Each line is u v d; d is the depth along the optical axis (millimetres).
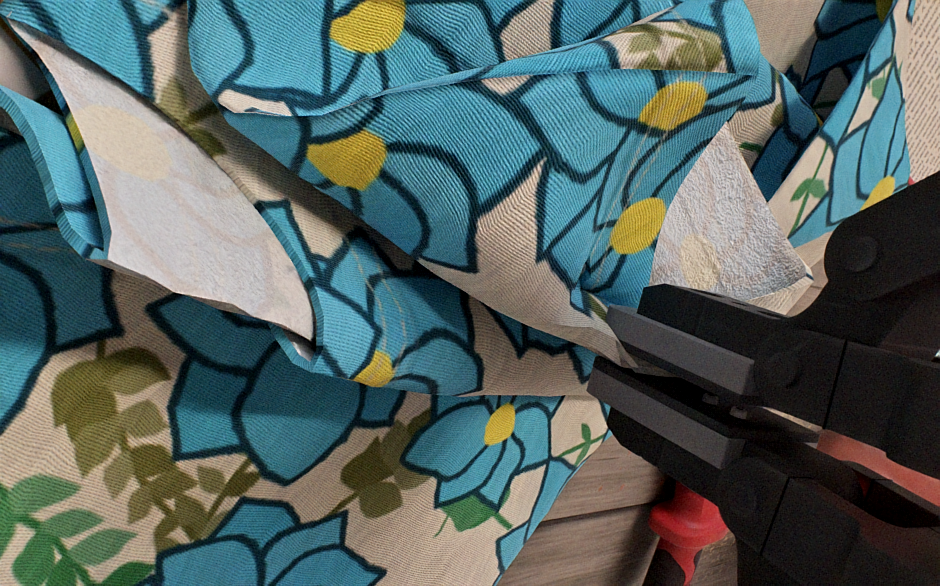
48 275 127
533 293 133
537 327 139
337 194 129
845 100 173
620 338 145
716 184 165
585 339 143
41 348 132
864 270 103
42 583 141
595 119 122
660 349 136
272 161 132
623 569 350
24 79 115
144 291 139
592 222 138
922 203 99
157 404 149
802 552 107
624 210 147
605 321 149
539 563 296
